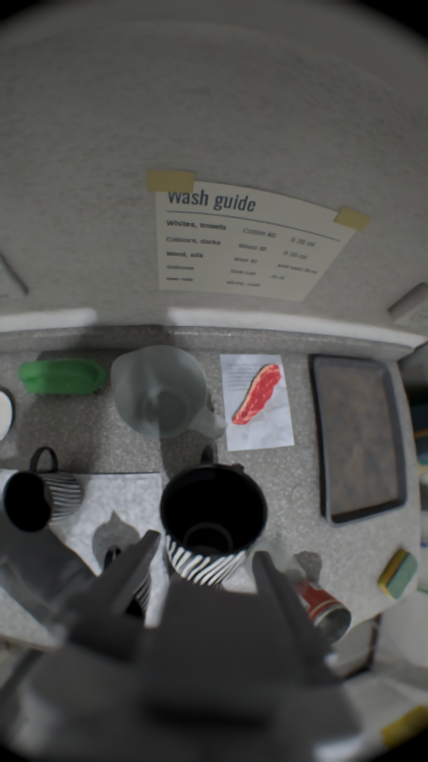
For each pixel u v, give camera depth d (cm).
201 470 19.1
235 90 8.3
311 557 32.3
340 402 42.1
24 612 23.4
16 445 33.7
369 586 30.1
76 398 37.7
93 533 30.6
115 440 36.2
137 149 12.3
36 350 39.3
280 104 8.9
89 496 32.4
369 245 20.0
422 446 59.6
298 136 10.9
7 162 10.4
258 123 10.4
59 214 16.6
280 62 6.0
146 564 11.3
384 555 32.4
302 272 25.4
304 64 5.8
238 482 18.8
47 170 12.3
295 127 10.3
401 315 28.3
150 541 13.2
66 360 31.2
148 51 5.6
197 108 9.6
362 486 36.9
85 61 5.4
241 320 36.5
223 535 21.9
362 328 37.6
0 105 6.1
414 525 34.7
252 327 38.6
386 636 72.5
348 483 36.9
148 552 11.7
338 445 39.2
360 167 12.1
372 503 35.9
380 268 23.0
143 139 11.6
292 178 14.5
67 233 18.9
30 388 33.8
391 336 39.7
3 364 38.0
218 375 41.6
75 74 6.0
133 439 36.6
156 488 34.1
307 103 8.4
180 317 35.4
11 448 33.4
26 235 17.9
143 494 33.5
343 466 37.9
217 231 20.3
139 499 33.2
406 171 11.0
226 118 10.3
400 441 38.5
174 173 14.4
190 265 24.8
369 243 19.8
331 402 41.9
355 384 43.8
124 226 19.2
